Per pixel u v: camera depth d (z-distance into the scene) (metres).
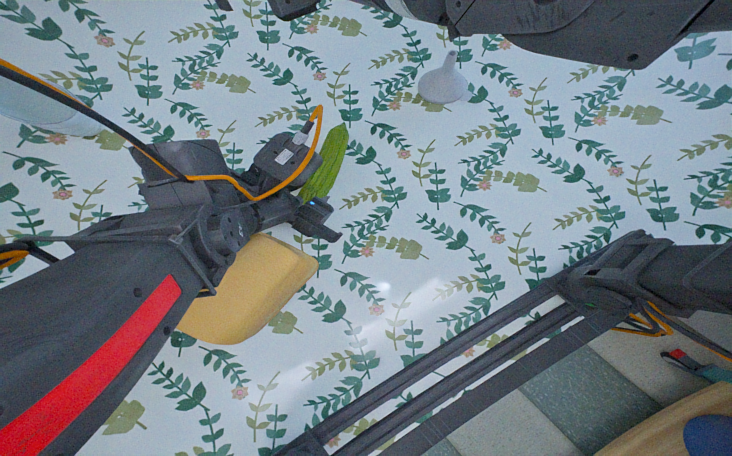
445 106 0.548
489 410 1.256
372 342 0.466
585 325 0.474
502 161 0.526
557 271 0.487
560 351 0.466
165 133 0.538
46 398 0.126
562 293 0.455
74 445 0.133
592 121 0.541
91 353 0.138
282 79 0.560
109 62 0.563
